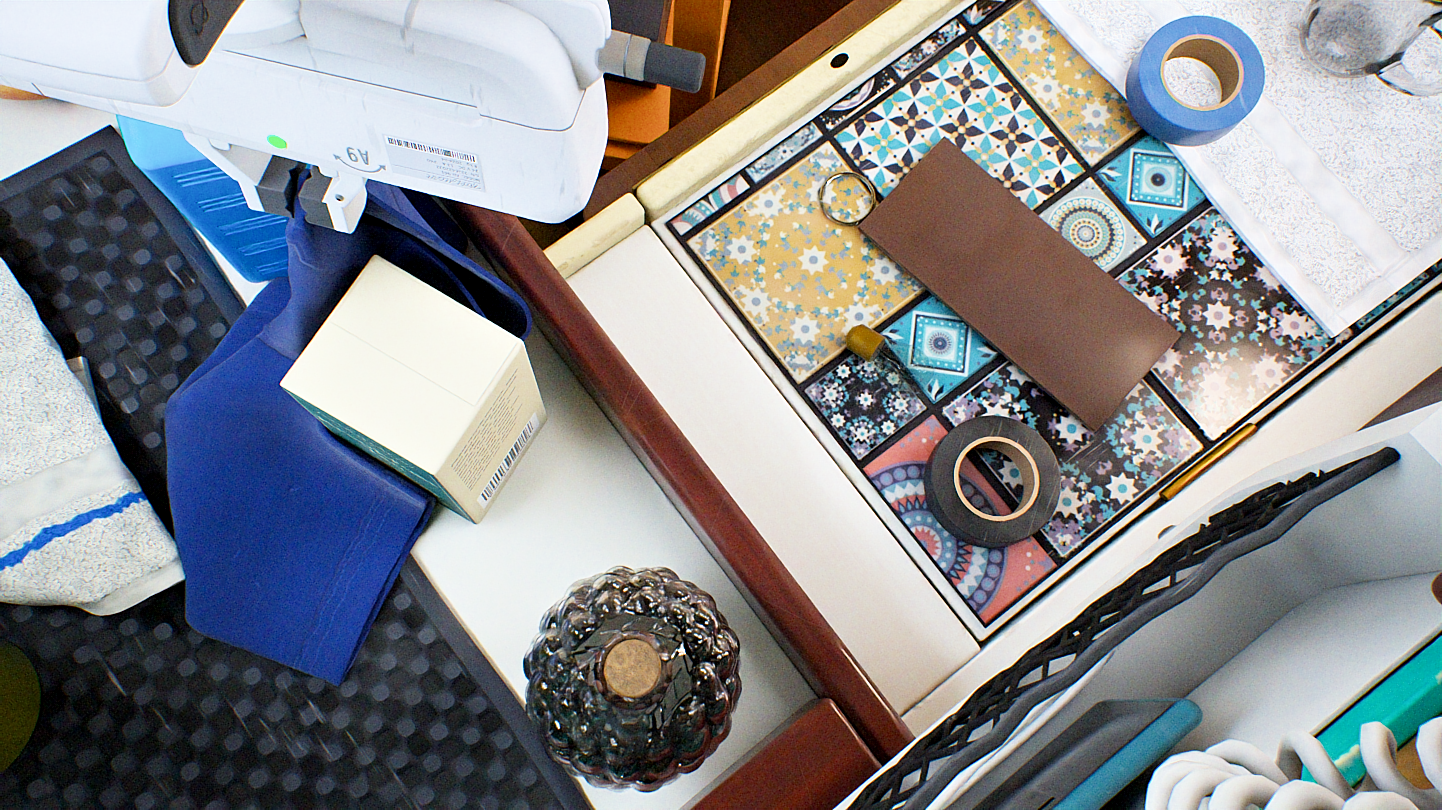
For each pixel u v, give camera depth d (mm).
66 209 606
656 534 593
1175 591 373
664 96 1362
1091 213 682
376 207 459
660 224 669
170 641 566
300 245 449
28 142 615
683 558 591
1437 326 679
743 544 560
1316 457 422
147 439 584
